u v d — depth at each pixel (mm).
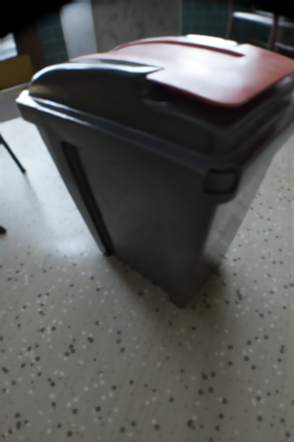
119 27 920
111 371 530
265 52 297
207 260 448
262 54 288
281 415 468
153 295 639
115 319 602
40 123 356
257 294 635
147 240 483
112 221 531
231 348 556
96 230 605
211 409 482
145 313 610
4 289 655
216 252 485
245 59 265
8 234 776
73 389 507
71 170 450
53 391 504
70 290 651
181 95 250
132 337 575
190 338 571
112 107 269
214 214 291
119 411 483
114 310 616
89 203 535
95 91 267
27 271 689
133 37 986
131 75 224
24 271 689
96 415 478
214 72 229
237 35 1853
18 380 515
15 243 753
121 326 591
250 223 784
